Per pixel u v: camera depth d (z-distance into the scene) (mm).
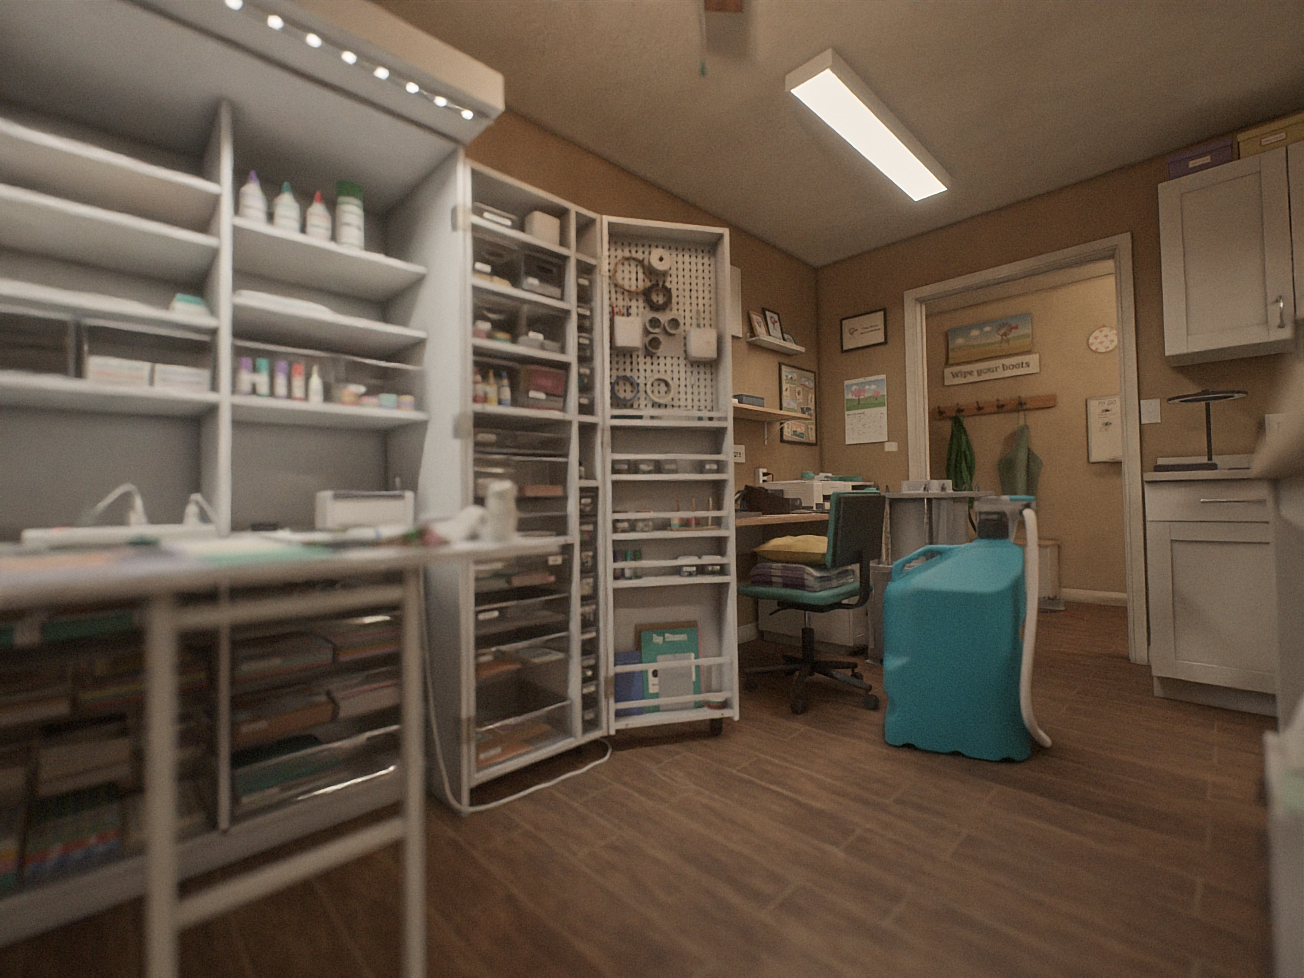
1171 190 2474
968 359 4904
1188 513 2216
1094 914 1136
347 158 1620
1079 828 1428
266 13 1144
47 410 1394
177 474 1562
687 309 2088
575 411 1830
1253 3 1883
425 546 953
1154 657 2284
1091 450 4303
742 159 2727
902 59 2112
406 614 940
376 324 1603
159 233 1287
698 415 1990
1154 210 2754
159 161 1555
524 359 1779
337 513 1526
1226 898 1172
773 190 3008
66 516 1411
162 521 1537
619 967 1028
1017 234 3165
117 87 1327
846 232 3503
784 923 1128
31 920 1123
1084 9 1901
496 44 2013
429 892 1234
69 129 1434
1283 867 764
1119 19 1943
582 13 1890
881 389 3702
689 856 1345
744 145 2618
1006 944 1065
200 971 1031
